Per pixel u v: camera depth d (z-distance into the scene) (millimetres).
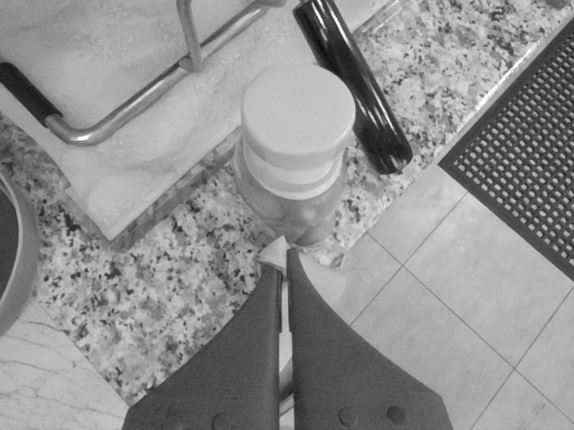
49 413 255
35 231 278
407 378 102
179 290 281
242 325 119
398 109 332
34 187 295
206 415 94
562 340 1188
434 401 97
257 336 115
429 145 324
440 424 92
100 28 329
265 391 100
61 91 311
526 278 1233
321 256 294
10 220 284
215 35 316
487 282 1222
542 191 1308
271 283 136
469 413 1117
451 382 1137
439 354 1156
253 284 285
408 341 1160
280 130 145
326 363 106
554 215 1287
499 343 1174
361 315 1173
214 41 316
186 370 106
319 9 206
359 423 92
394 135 247
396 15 358
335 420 92
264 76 157
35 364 262
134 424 93
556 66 1457
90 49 323
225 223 296
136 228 291
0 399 255
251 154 164
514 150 1343
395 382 100
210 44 315
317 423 92
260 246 293
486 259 1242
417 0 364
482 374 1148
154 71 321
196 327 275
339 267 361
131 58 323
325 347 111
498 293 1215
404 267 1220
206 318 277
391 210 1267
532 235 1264
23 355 263
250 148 159
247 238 294
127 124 306
